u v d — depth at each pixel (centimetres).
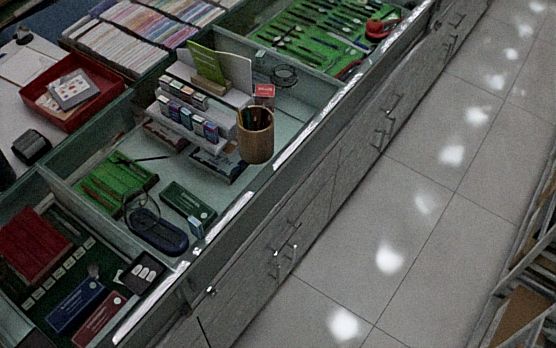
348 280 195.5
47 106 135.3
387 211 215.5
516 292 165.2
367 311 187.3
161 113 128.6
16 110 136.7
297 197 146.4
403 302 189.3
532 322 108.5
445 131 244.8
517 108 256.1
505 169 230.0
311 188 154.7
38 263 101.7
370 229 209.9
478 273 196.4
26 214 110.2
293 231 147.6
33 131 124.6
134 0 165.8
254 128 109.9
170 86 125.5
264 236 138.3
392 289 192.8
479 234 207.9
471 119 250.3
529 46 291.4
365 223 211.8
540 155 235.7
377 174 227.9
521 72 275.1
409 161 232.7
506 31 300.2
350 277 196.3
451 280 194.8
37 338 92.5
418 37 185.0
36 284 98.4
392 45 151.8
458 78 269.9
